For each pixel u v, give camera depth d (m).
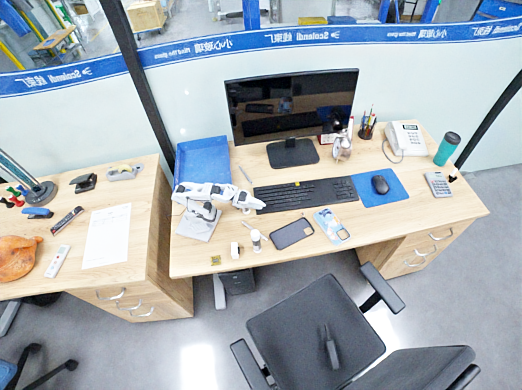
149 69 1.027
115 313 1.261
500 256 1.615
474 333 1.332
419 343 1.329
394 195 1.095
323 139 1.293
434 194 1.081
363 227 1.011
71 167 1.340
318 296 1.110
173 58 1.014
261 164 1.244
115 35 0.852
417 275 1.587
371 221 1.026
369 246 1.467
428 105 1.435
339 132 1.160
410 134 1.278
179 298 1.290
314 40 1.055
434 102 1.422
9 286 0.892
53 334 1.419
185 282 1.458
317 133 1.196
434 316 1.414
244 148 1.319
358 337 0.988
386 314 1.452
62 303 1.540
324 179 1.146
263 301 1.551
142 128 1.254
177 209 1.102
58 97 1.021
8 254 0.844
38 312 1.504
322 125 1.162
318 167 1.218
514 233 1.719
